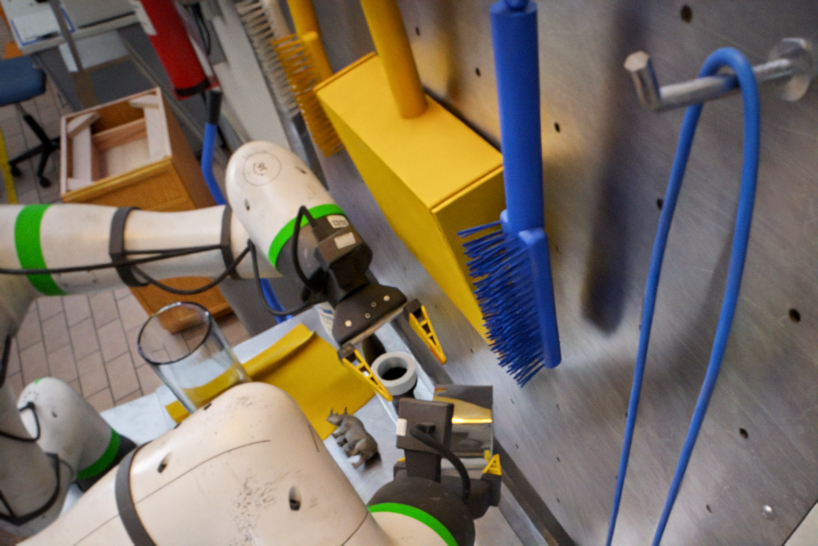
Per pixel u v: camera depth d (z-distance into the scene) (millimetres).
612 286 409
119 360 2404
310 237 634
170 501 331
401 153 457
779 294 277
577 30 291
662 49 252
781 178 238
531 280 407
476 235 459
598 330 461
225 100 2246
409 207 495
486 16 353
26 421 979
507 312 416
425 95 482
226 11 1305
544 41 320
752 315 302
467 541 514
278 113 831
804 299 264
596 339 472
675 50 246
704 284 323
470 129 461
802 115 211
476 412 656
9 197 3098
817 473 319
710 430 395
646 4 244
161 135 1939
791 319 279
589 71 303
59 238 704
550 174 398
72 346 2468
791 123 218
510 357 456
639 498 559
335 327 663
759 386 327
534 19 266
